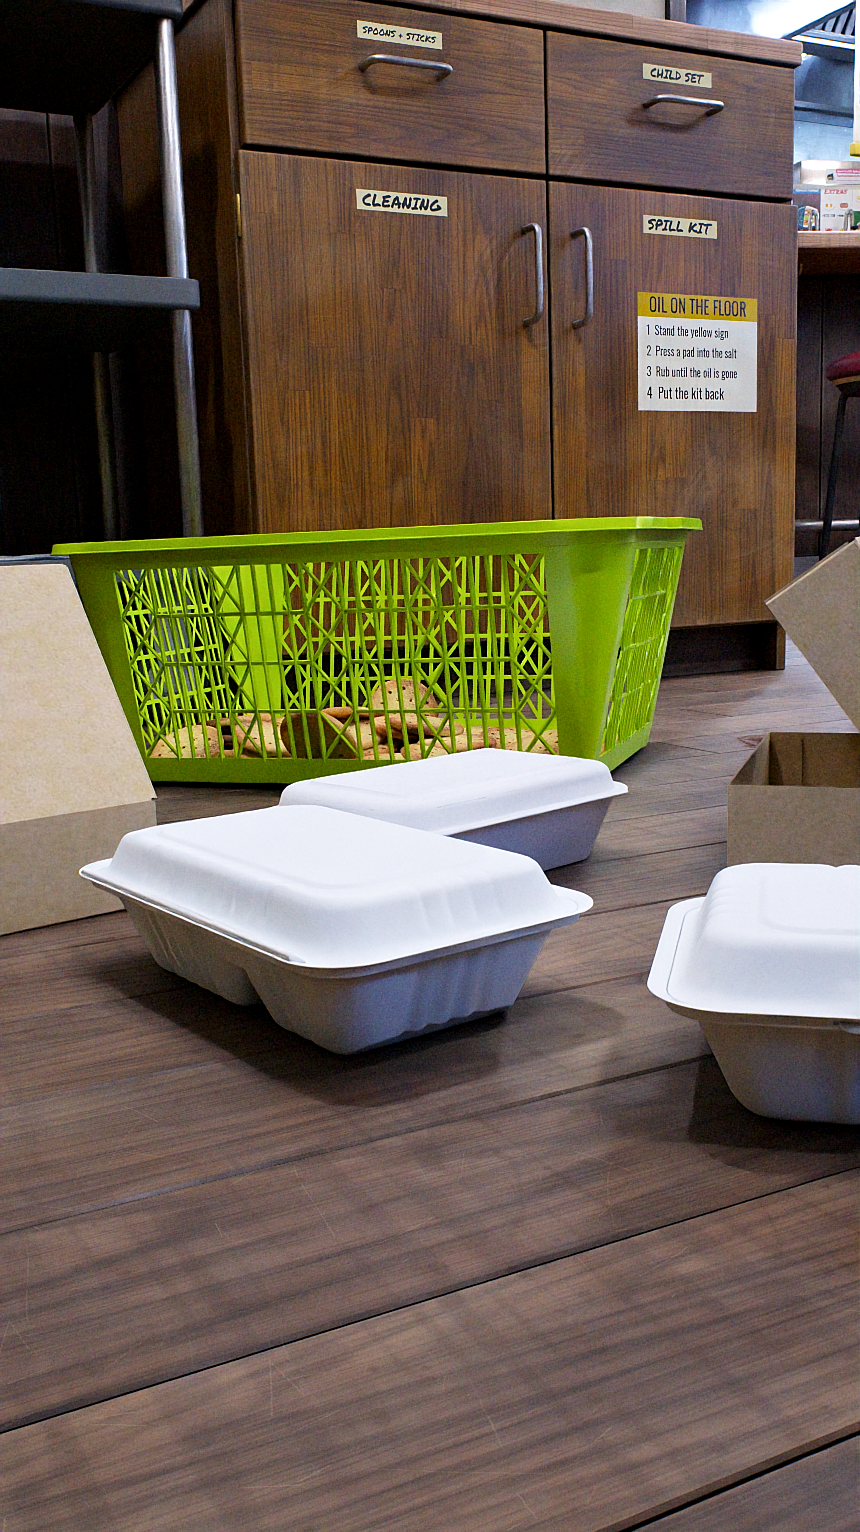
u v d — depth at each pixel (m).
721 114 1.853
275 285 1.603
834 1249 0.399
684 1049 0.557
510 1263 0.398
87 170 1.852
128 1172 0.464
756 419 1.944
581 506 1.831
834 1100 0.476
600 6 2.267
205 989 0.654
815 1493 0.299
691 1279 0.386
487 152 1.704
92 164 1.855
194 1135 0.492
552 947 0.702
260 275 1.594
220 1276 0.396
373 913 0.535
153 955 0.683
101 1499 0.305
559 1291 0.382
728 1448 0.315
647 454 1.868
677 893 0.799
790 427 1.974
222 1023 0.606
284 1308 0.378
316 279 1.625
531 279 1.754
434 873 0.574
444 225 1.690
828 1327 0.361
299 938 0.539
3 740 0.777
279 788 1.192
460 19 1.666
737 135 1.869
